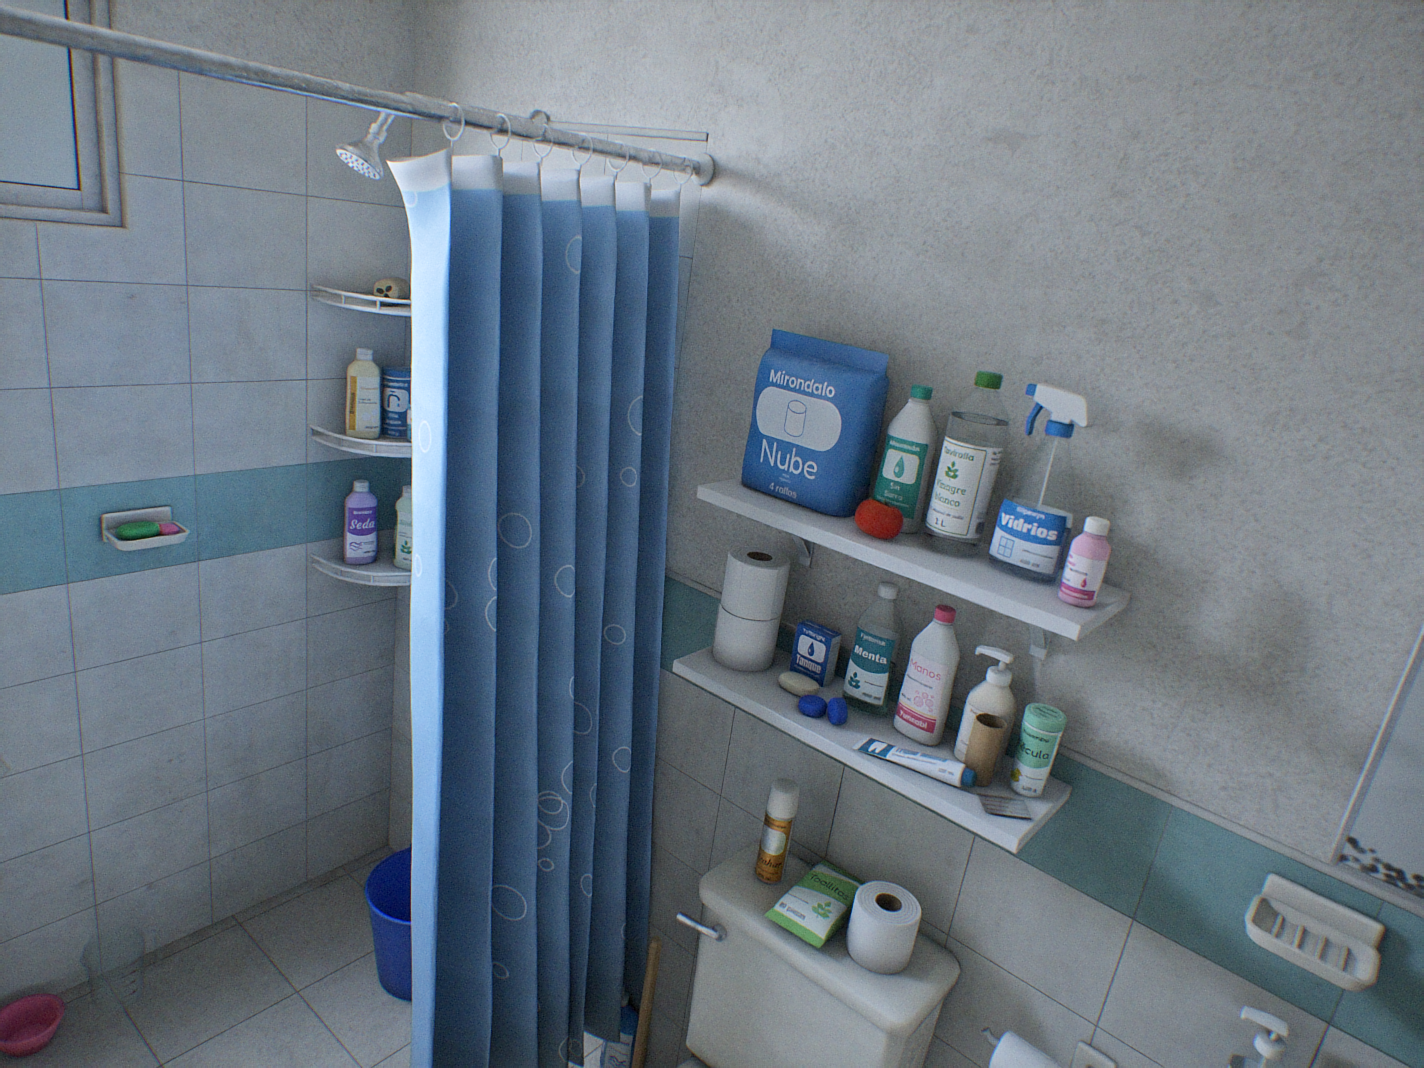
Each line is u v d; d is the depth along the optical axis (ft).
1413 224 3.357
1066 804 4.550
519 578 5.080
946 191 4.447
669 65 5.382
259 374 6.718
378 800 8.795
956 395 4.578
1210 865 4.162
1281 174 3.586
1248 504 3.838
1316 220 3.539
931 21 4.363
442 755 5.313
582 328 5.118
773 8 4.888
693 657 5.238
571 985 6.262
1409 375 3.433
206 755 7.315
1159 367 3.971
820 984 4.828
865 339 4.850
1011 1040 4.641
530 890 5.586
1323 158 3.495
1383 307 3.451
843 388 4.465
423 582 4.747
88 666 6.438
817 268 4.967
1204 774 4.117
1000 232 4.313
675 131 5.413
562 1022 6.142
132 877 7.157
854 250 4.809
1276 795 3.944
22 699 6.184
